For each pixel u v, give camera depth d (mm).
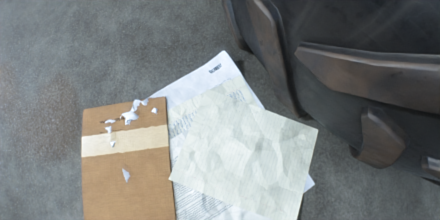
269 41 196
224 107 326
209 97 331
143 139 308
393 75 99
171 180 289
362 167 299
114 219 273
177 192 288
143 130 312
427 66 77
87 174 291
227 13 288
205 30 373
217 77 343
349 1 100
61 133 314
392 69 96
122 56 357
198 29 373
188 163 300
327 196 288
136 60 355
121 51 361
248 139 311
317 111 235
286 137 313
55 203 280
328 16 121
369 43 108
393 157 163
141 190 286
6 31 392
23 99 334
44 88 340
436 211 272
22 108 328
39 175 292
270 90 338
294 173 296
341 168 300
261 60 279
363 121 154
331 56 132
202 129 315
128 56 357
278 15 168
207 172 296
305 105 252
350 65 123
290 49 188
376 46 105
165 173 292
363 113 151
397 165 205
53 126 318
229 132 314
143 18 383
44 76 349
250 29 247
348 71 129
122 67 351
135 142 306
